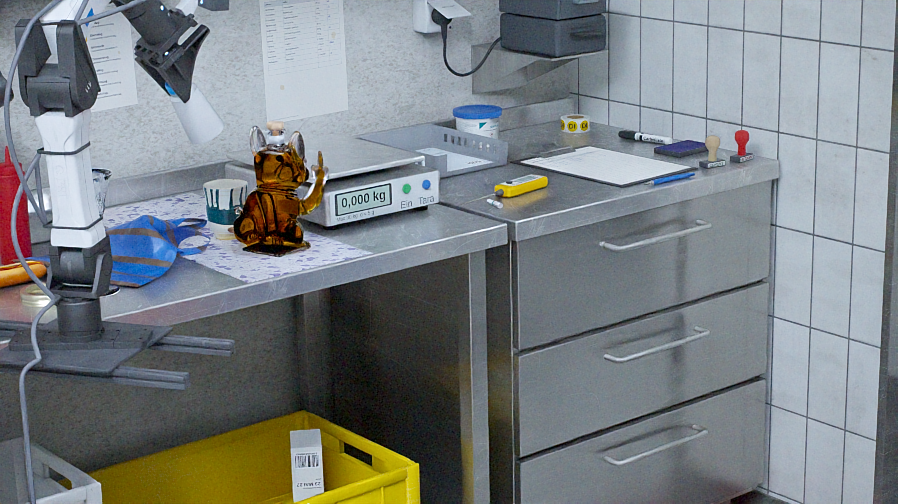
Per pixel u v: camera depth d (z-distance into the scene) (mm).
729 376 3718
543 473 3415
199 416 3682
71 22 2341
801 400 3775
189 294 2820
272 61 3620
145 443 3610
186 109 2689
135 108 3439
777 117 3677
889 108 3443
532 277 3291
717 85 3794
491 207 3328
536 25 3777
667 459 3643
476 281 3229
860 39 3467
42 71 2386
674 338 3581
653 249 3488
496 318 3340
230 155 3385
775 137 3691
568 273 3349
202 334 3646
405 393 3631
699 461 3711
